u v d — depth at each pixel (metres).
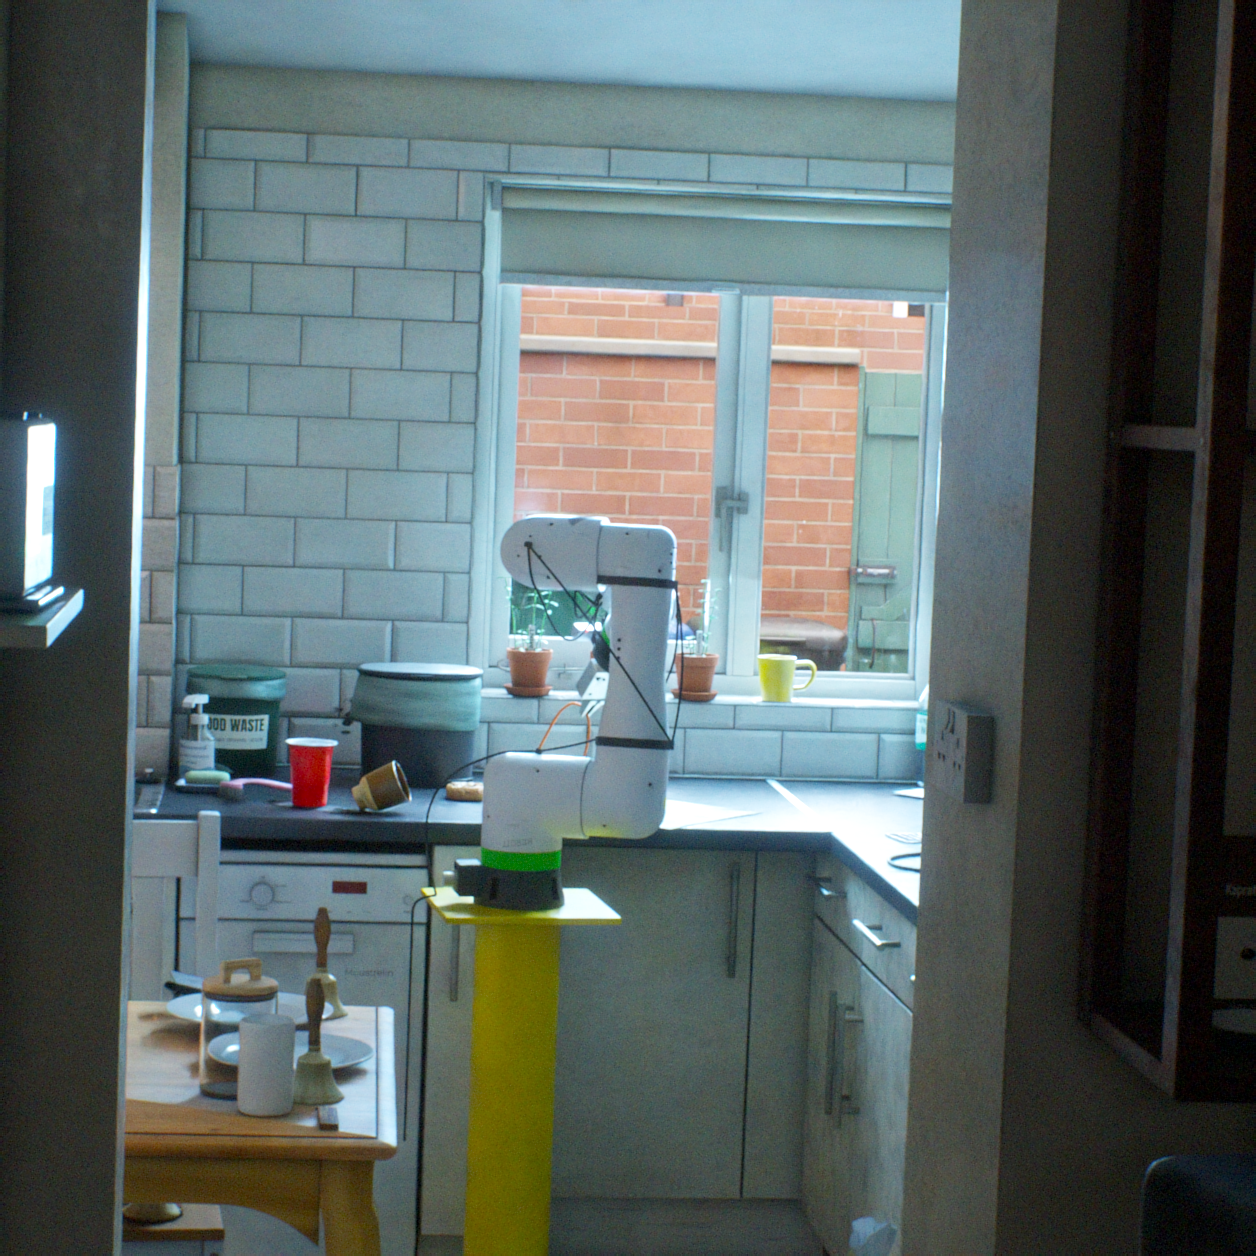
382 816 5.563
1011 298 2.986
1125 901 2.857
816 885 5.597
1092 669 2.895
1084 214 2.858
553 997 5.217
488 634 6.397
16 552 2.390
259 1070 3.941
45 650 3.066
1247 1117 2.947
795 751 6.316
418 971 5.574
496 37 5.929
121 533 3.065
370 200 6.131
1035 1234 2.935
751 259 6.279
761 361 6.411
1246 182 2.525
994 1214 2.936
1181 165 2.864
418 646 6.215
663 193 6.360
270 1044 3.939
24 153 3.024
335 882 5.537
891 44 5.941
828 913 5.710
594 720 6.267
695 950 5.897
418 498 6.190
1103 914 2.854
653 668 5.150
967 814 3.103
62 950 3.093
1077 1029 2.922
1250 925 2.773
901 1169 4.984
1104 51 2.847
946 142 6.253
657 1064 5.908
